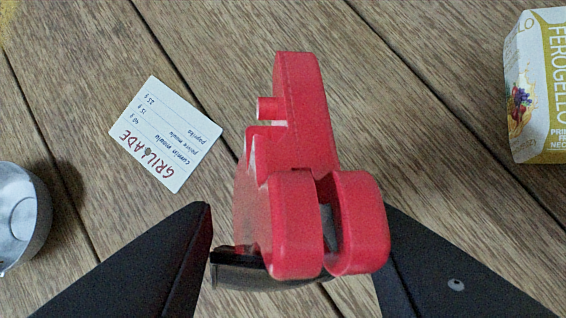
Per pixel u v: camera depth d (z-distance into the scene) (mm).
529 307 69
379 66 307
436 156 281
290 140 93
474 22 293
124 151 361
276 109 109
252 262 93
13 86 422
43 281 357
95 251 352
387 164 290
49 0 434
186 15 373
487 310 68
